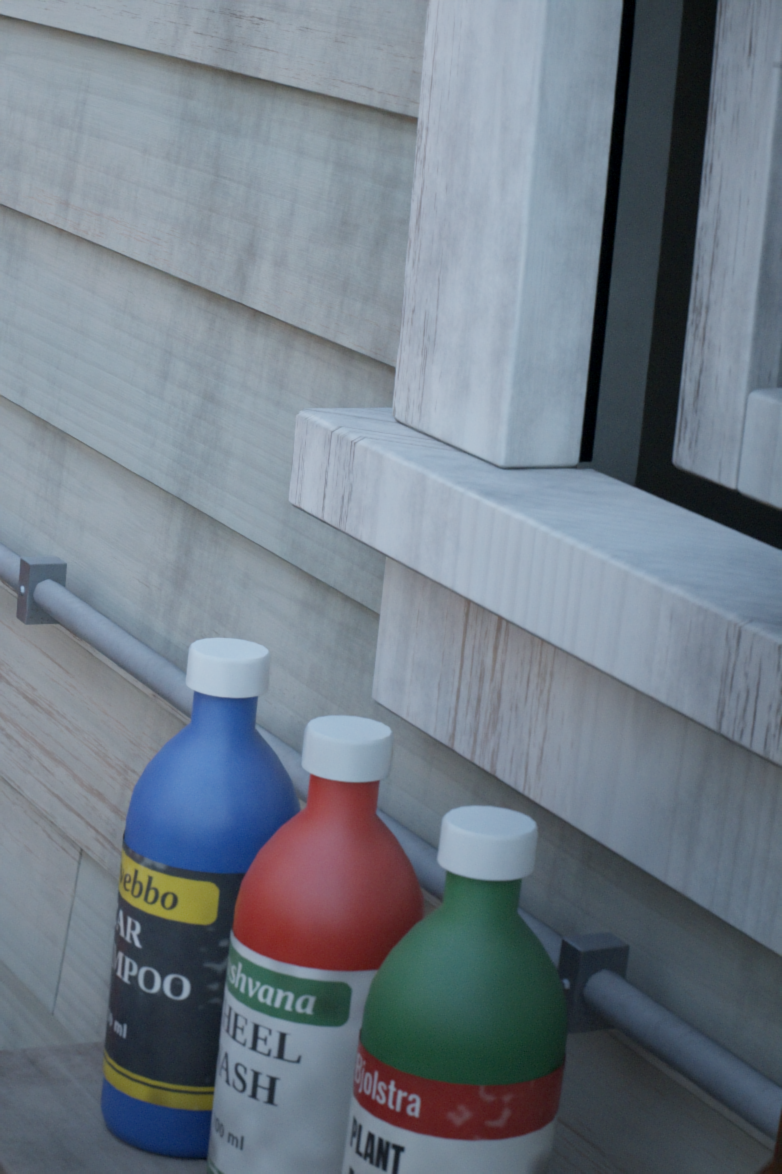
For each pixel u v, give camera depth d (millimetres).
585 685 1168
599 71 1211
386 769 1123
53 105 1777
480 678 1246
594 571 1097
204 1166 1228
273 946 1115
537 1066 1013
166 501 1627
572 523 1138
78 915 1729
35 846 1798
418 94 1346
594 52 1208
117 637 1582
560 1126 1221
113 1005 1245
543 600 1131
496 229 1231
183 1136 1228
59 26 1751
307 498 1322
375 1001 1032
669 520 1154
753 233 1198
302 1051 1113
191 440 1581
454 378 1263
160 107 1634
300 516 1458
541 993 1016
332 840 1118
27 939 1795
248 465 1516
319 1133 1117
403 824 1354
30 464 1810
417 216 1295
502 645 1230
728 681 1013
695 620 1034
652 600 1060
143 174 1646
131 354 1663
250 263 1512
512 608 1153
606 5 1206
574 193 1216
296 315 1460
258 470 1505
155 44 1621
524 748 1211
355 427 1298
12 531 1826
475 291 1247
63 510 1757
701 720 1028
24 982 1792
